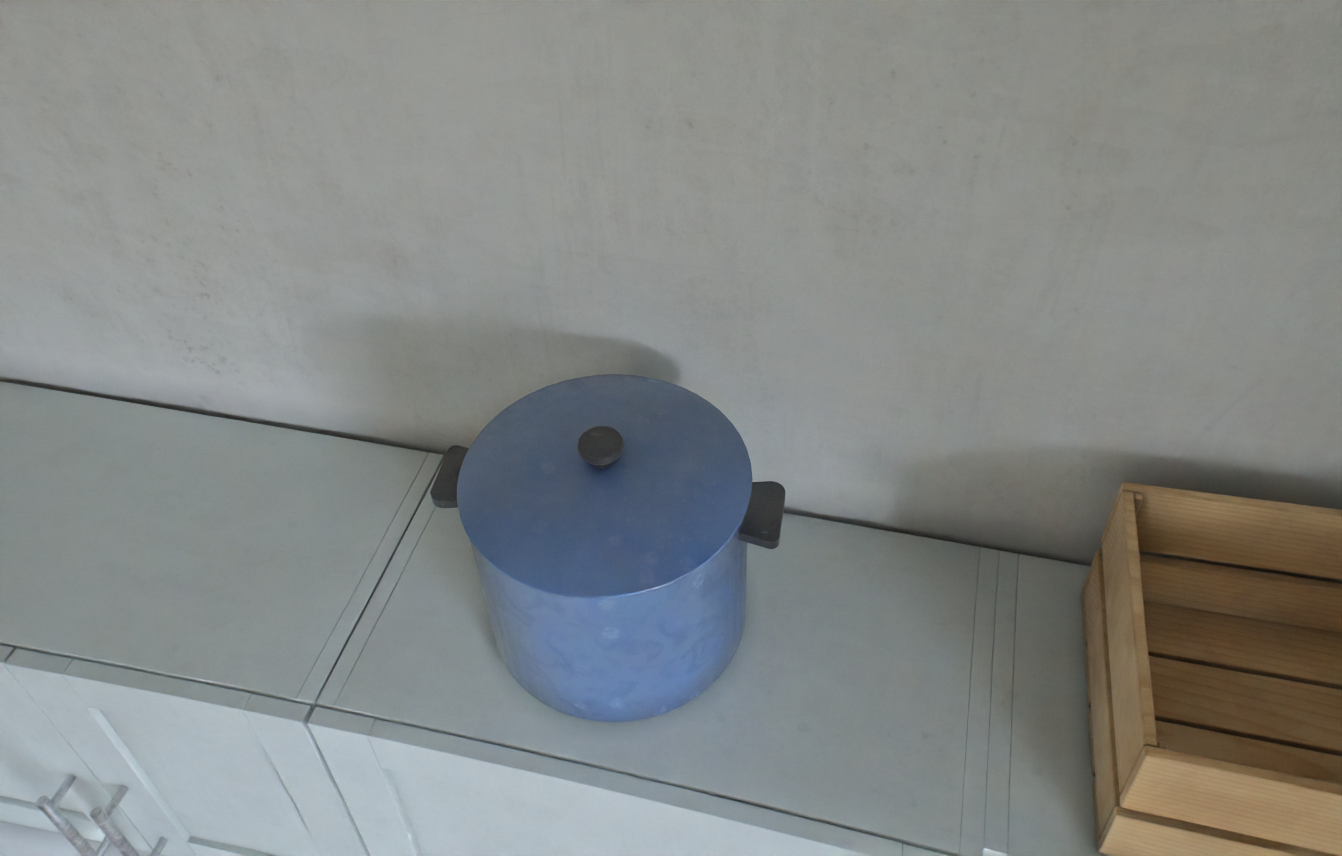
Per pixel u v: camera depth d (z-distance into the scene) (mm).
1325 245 865
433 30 929
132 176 1138
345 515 1252
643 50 890
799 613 1130
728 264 1014
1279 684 1047
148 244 1201
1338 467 1003
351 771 1135
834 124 891
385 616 1157
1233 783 843
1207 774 843
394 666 1116
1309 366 940
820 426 1127
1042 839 970
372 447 1320
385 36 946
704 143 933
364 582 1188
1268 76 791
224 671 1126
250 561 1216
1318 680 1049
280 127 1043
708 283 1035
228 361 1305
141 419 1373
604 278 1065
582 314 1105
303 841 1326
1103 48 803
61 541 1252
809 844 984
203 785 1280
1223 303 918
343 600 1174
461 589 1174
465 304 1138
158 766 1272
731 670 1090
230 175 1101
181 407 1392
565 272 1072
